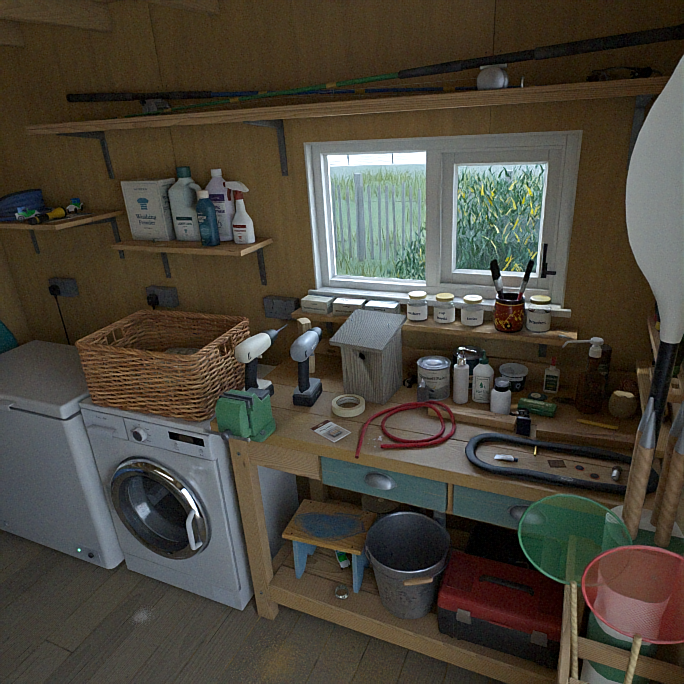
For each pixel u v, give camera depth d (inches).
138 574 90.55
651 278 34.37
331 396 71.10
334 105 59.89
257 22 69.26
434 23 61.07
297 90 63.70
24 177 97.46
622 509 41.17
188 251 77.53
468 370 65.71
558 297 68.86
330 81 68.37
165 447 73.56
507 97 52.67
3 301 108.86
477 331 68.50
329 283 81.94
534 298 65.90
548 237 67.37
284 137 73.82
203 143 79.47
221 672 73.45
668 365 36.13
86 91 84.47
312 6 65.75
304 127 72.15
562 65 57.66
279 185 77.04
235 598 81.20
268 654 75.52
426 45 62.28
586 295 65.74
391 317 68.61
